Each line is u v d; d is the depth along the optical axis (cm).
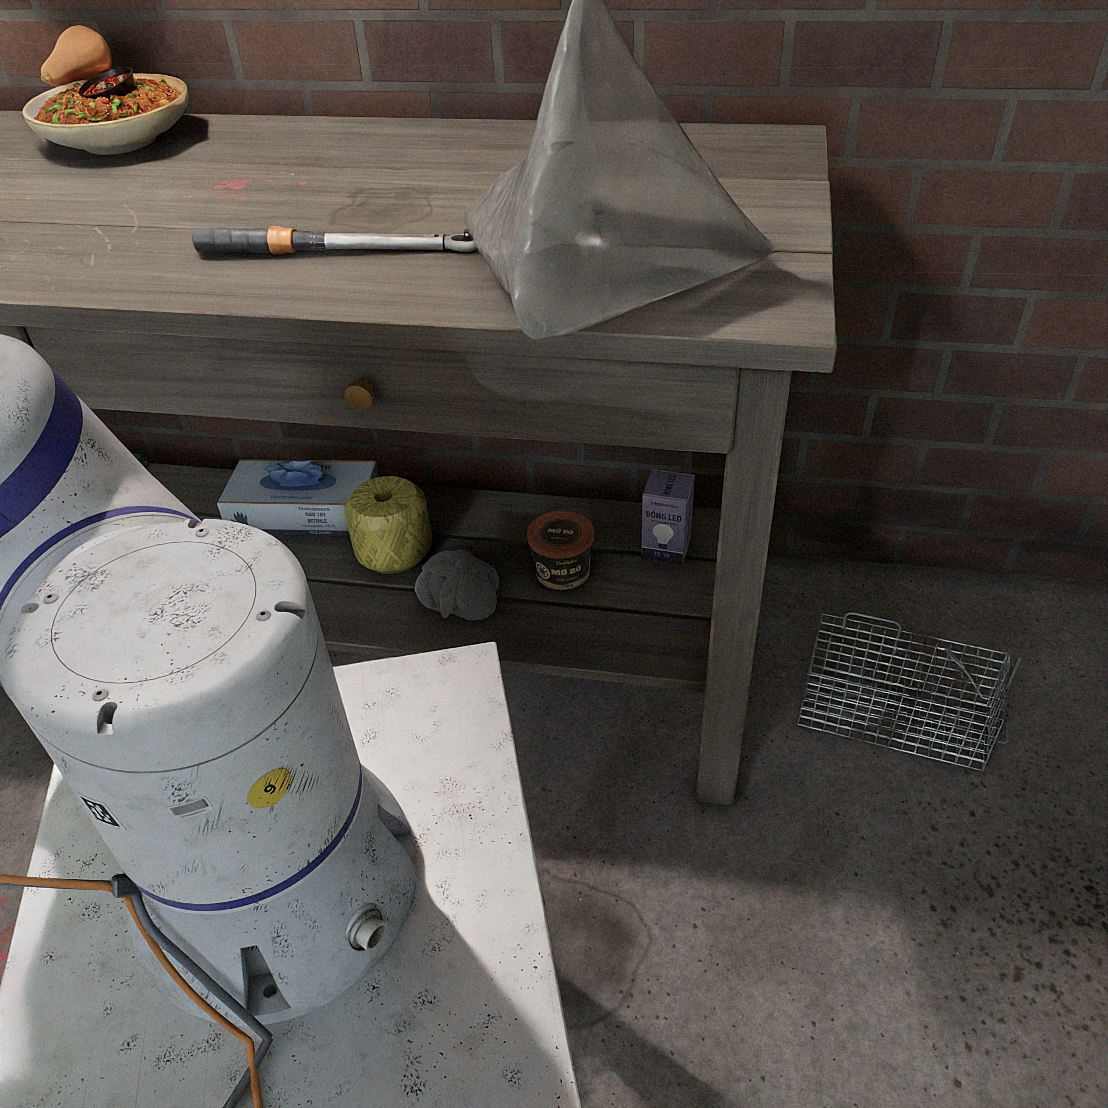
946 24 121.4
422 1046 62.9
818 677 160.8
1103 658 161.1
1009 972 124.1
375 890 65.7
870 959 126.1
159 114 127.3
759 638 167.7
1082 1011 120.2
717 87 131.0
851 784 145.5
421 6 130.9
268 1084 61.6
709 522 160.0
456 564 148.3
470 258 104.4
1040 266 138.9
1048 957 125.3
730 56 128.2
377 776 78.4
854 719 154.0
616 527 160.1
